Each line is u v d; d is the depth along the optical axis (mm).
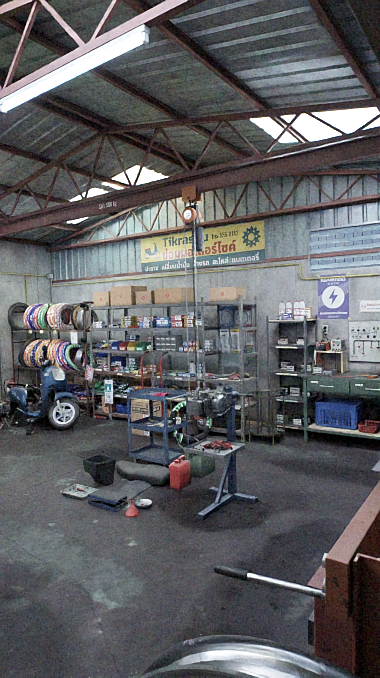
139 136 5562
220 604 2520
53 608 2512
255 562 2945
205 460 4570
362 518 675
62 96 4483
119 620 2402
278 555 3023
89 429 6602
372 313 5717
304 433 5637
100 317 8552
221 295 5932
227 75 3543
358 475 4462
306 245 6222
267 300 6548
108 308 7056
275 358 6526
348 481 4312
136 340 7214
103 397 7306
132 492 4108
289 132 4546
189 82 3801
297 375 5874
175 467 4227
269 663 379
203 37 3027
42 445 5816
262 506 3810
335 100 3809
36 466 4988
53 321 7646
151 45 3242
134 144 5751
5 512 3800
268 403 6133
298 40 2918
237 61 3318
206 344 6347
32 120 4889
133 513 3679
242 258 6740
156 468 4450
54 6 2837
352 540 610
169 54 3375
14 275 8650
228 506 3830
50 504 3952
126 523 3557
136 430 6225
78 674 2029
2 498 4103
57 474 4717
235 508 3786
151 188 4813
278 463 4897
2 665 2087
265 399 6654
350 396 5935
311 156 3816
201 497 4036
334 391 5376
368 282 5724
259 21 2755
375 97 3465
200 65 3460
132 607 2511
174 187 4660
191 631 2304
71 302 9006
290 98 3883
